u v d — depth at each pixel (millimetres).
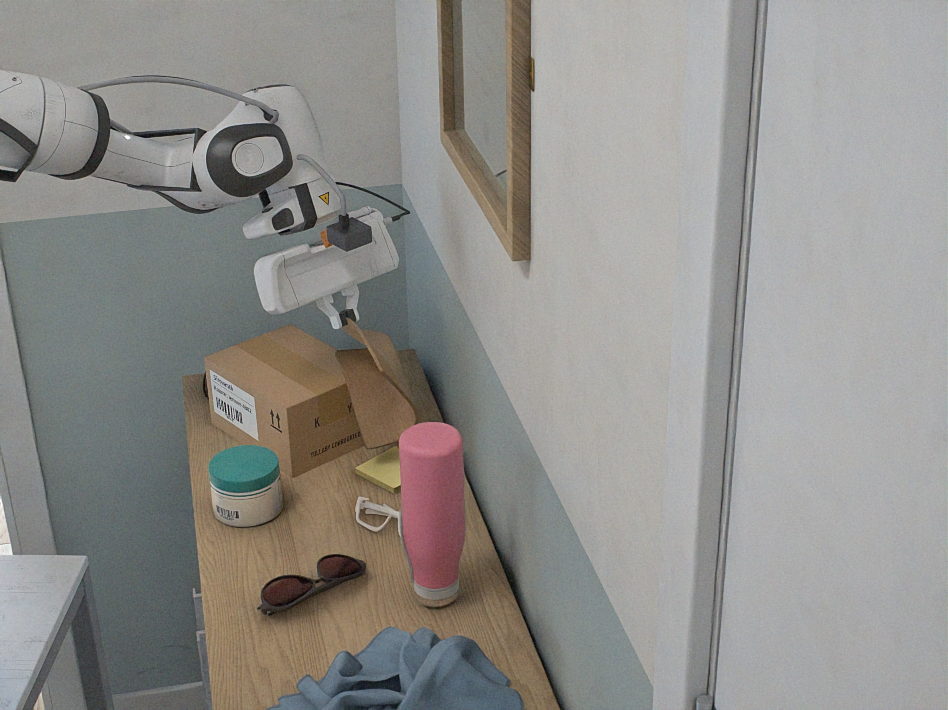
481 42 1585
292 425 1916
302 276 1866
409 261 2311
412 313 2346
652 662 1229
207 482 1946
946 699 723
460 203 1834
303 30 2146
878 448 765
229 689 1578
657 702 1157
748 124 882
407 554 1682
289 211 1839
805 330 840
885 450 757
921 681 747
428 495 1611
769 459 917
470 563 1775
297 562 1783
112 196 2196
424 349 2266
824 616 861
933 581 722
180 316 2310
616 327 1218
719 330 944
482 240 1725
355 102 2214
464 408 1977
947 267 673
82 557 2054
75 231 2208
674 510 1056
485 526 1844
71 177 1714
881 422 758
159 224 2232
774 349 888
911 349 717
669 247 1059
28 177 2155
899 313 725
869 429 773
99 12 2069
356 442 2007
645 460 1181
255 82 2165
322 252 1884
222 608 1704
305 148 1845
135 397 2357
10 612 1945
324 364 2003
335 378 1967
